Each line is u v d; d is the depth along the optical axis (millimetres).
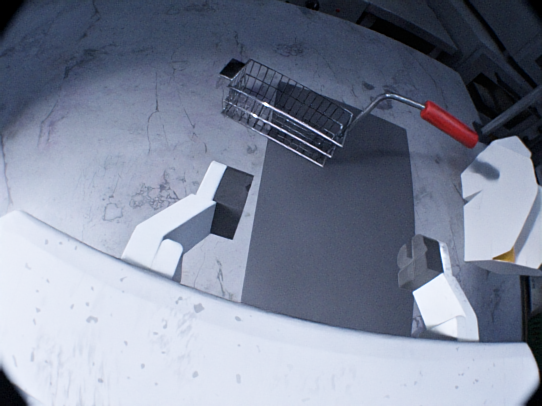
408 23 714
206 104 390
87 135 321
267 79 441
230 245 333
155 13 432
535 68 696
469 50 740
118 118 343
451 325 79
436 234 438
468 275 435
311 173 398
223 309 55
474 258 414
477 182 456
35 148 288
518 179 346
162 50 404
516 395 54
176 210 75
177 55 408
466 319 80
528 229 427
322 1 675
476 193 458
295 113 425
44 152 292
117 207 306
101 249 284
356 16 717
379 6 672
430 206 455
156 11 435
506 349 67
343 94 481
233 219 87
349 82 500
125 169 324
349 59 530
